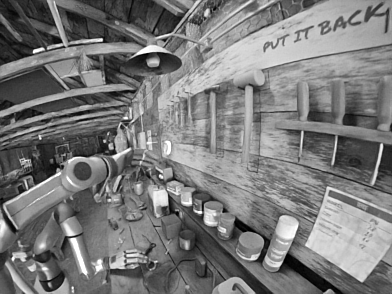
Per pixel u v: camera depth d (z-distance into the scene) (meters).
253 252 0.445
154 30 0.859
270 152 0.418
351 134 0.152
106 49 0.879
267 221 0.480
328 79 0.180
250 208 0.554
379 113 0.095
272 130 0.389
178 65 0.480
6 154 4.835
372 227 0.152
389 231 0.114
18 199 0.216
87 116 3.781
